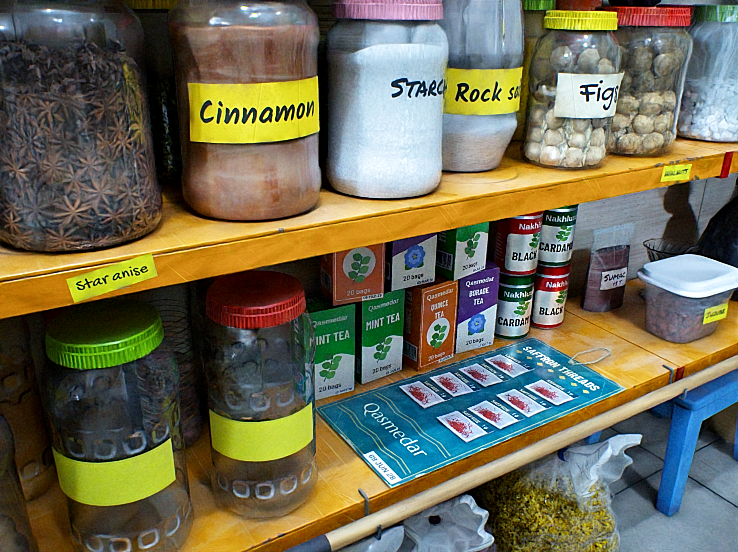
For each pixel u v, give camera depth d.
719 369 1.155
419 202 0.718
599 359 1.140
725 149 1.005
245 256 0.619
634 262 1.511
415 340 1.083
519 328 1.194
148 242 0.589
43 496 0.814
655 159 0.933
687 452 1.308
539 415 0.984
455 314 1.112
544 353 1.157
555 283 1.210
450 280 1.077
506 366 1.108
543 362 1.128
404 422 0.962
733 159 1.002
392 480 0.846
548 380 1.073
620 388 1.056
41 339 0.863
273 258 0.635
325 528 0.798
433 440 0.924
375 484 0.843
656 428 1.626
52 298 0.538
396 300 1.045
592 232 1.394
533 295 1.235
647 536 1.297
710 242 1.400
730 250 1.358
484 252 1.106
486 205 0.761
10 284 0.518
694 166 0.954
